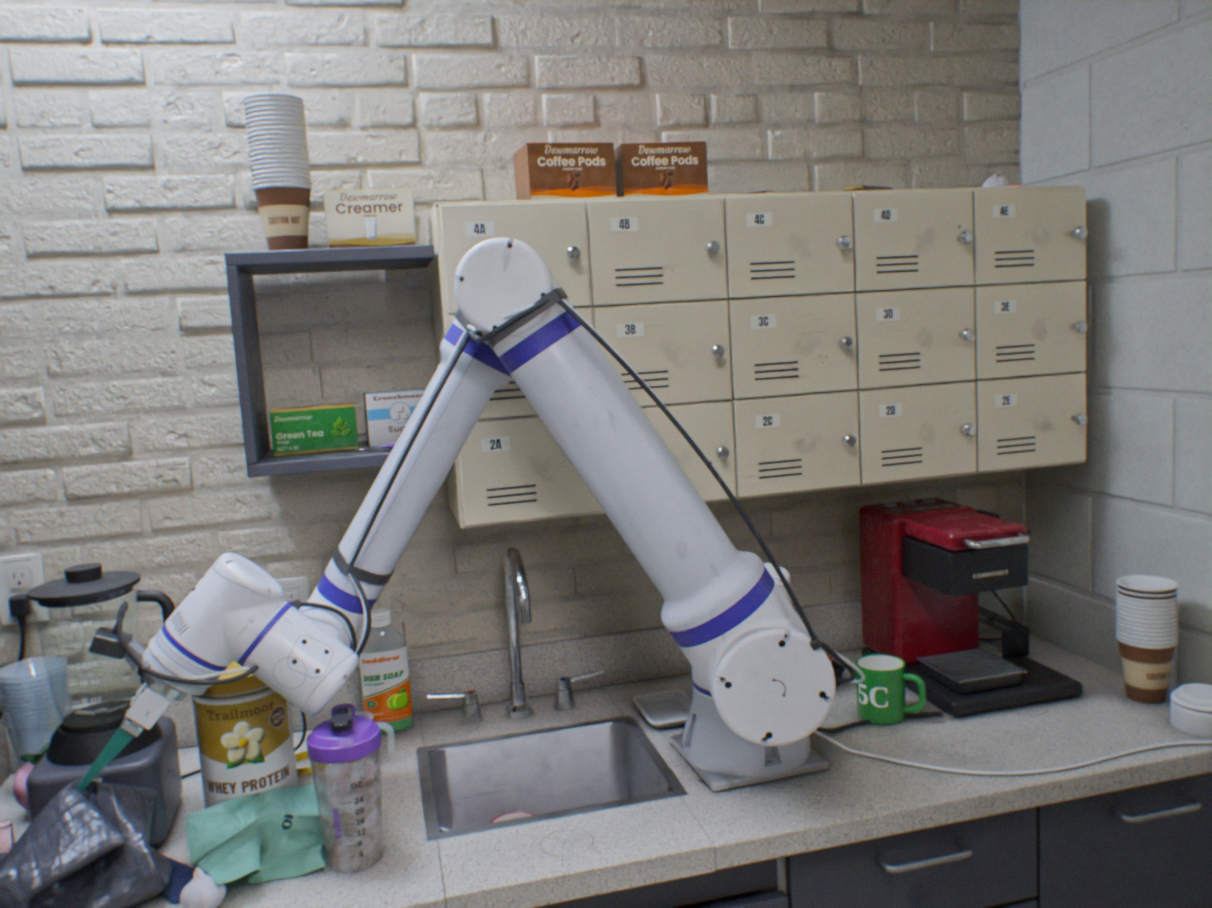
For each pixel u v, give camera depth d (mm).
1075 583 1959
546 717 1749
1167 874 1519
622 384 1259
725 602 1237
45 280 1599
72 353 1620
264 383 1697
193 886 1190
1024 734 1563
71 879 1216
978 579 1641
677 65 1816
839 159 1914
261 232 1672
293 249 1551
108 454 1648
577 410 1223
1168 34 1624
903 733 1594
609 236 1561
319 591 1413
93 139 1592
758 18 1841
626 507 1246
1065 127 1875
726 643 1243
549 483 1579
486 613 1833
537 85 1757
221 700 1407
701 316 1612
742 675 1242
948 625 1818
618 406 1235
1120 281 1779
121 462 1658
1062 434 1803
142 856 1213
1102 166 1795
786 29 1855
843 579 2005
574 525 1861
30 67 1560
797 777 1463
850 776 1456
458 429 1385
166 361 1656
